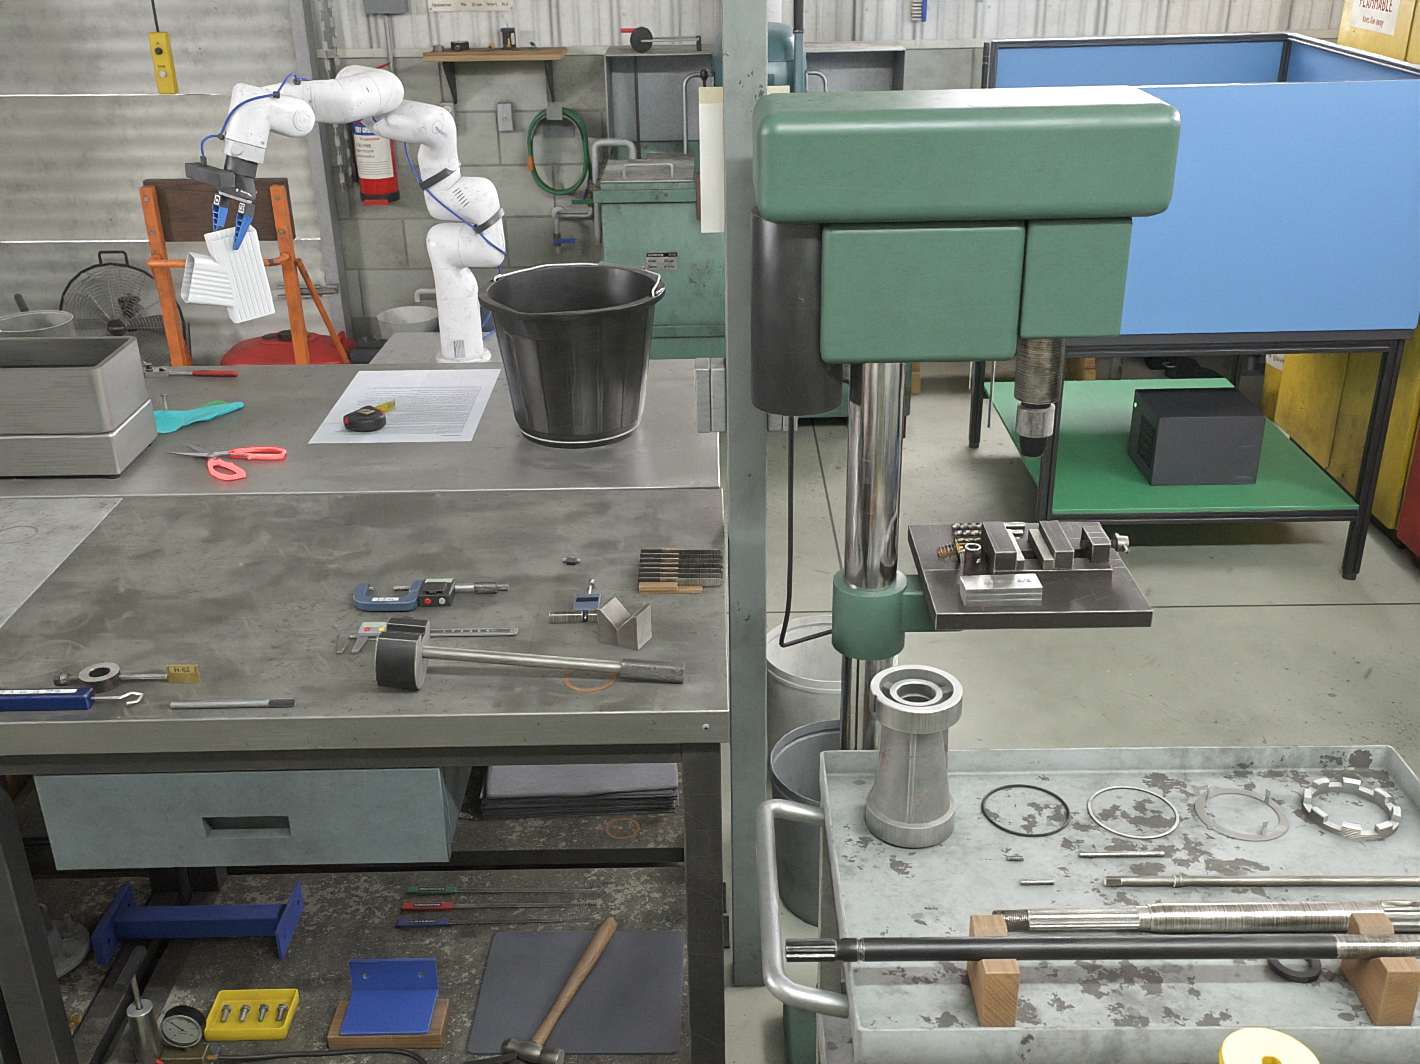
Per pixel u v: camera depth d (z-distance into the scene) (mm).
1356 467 4332
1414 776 1626
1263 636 3726
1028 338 1761
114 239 5645
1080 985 1374
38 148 5509
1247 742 3277
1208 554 4175
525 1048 2224
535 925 2530
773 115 1641
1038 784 1676
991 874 1527
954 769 1696
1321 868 1530
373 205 5669
